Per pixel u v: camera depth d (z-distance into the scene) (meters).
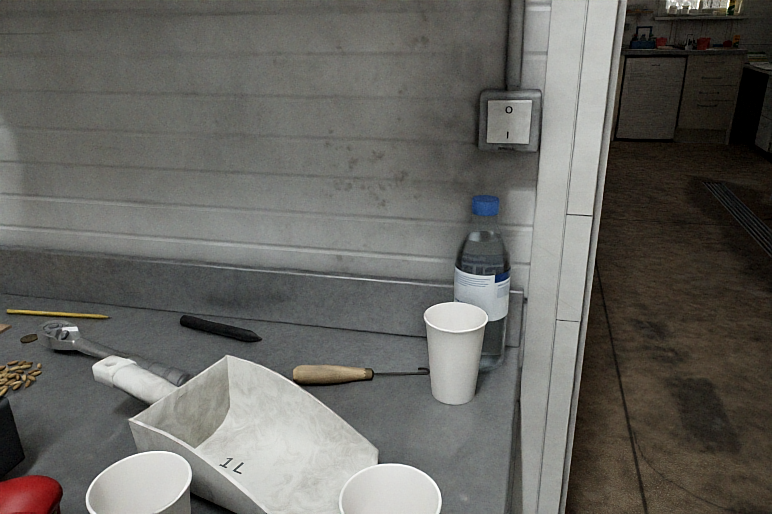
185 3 0.748
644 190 4.660
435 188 0.760
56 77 0.827
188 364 0.770
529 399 0.836
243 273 0.854
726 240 3.625
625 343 2.517
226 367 0.636
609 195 4.547
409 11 0.691
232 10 0.739
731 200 4.385
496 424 0.649
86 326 0.869
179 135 0.817
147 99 0.807
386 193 0.777
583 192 0.716
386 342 0.815
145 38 0.777
